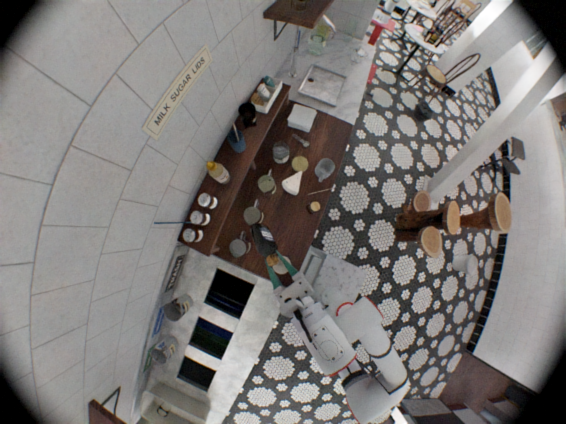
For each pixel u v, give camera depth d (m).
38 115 0.114
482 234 1.696
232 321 0.737
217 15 0.306
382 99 1.905
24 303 0.133
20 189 0.119
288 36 0.755
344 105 0.871
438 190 1.596
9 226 0.110
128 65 0.206
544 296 0.791
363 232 1.702
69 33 0.096
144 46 0.210
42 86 0.102
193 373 0.797
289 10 0.446
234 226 0.790
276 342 1.563
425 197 1.461
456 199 1.753
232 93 0.591
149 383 0.672
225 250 0.777
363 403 0.350
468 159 1.214
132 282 0.449
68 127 0.163
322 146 0.838
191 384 0.686
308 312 0.307
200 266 0.767
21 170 0.115
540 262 0.966
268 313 0.743
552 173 0.960
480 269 1.636
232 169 0.689
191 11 0.241
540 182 1.137
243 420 1.410
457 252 1.670
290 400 1.462
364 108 1.880
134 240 0.415
